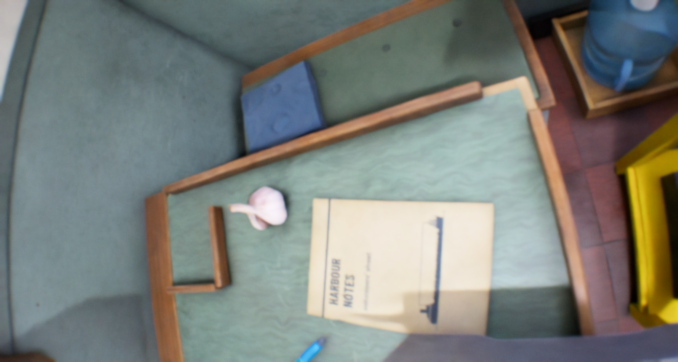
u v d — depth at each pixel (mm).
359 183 422
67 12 538
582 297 276
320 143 437
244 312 471
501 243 340
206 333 499
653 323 606
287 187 469
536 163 336
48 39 499
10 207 403
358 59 775
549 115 997
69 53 535
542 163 314
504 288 330
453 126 381
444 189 375
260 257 472
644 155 625
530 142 342
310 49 883
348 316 396
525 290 321
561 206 298
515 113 353
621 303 821
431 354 263
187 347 515
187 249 543
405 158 401
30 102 459
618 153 889
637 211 740
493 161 356
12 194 410
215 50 912
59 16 522
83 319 455
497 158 355
